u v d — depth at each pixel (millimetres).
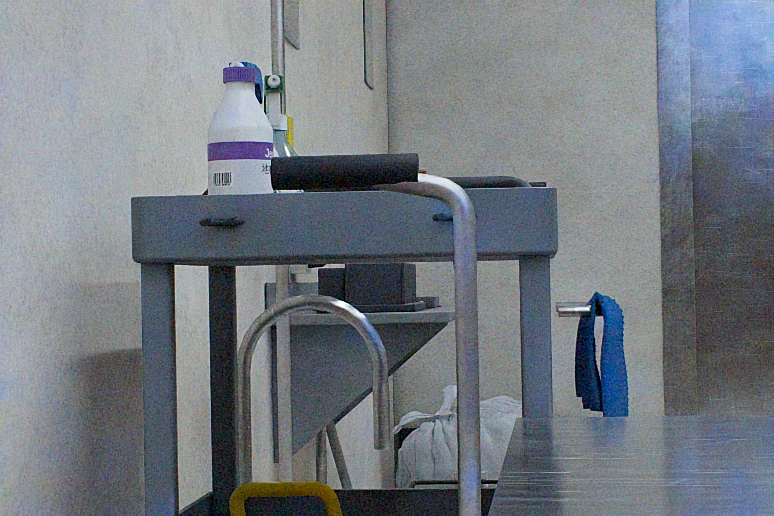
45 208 1903
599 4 6268
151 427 1945
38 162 1880
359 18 5374
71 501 1984
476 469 1609
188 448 2645
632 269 6248
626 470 919
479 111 6297
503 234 1902
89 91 2101
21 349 1804
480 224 1905
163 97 2519
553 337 6267
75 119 2035
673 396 6225
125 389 2252
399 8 6325
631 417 1270
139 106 2365
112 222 2201
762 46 6310
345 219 1916
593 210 6261
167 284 1946
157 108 2477
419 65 6316
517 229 1901
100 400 2123
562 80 6275
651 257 6243
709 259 6316
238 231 1925
